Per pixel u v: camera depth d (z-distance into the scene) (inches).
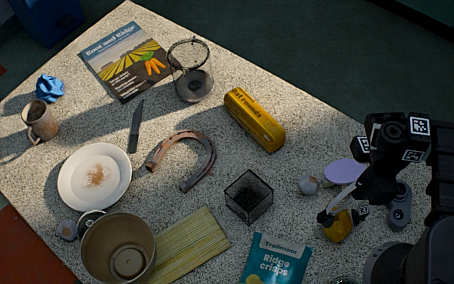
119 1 104.73
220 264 36.53
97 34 54.48
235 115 43.58
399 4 91.66
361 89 82.71
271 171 41.20
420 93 81.07
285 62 88.13
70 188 41.55
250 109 42.42
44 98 48.25
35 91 48.44
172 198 40.46
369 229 37.03
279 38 92.22
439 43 88.36
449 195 21.66
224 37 93.71
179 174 41.84
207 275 36.07
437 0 80.91
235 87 47.34
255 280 33.93
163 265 36.57
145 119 45.92
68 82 50.11
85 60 51.94
